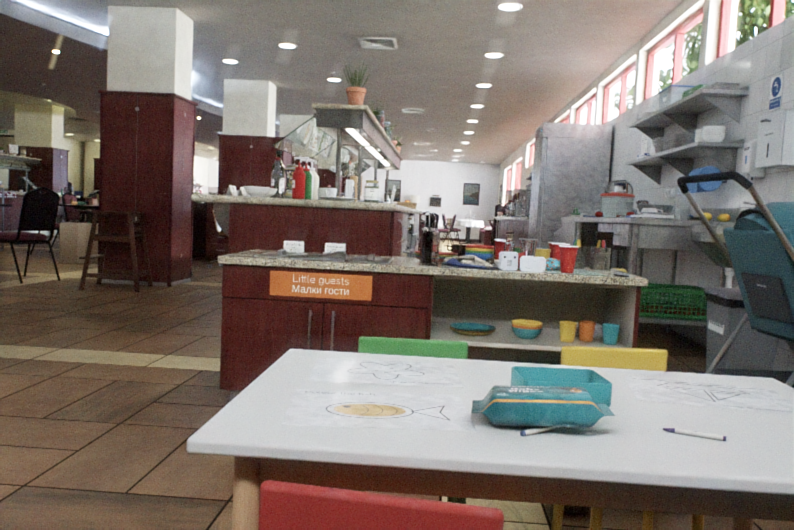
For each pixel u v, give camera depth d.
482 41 7.587
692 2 5.681
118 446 2.385
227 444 0.954
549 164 8.092
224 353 2.870
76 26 7.813
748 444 1.056
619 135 7.803
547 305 3.286
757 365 3.643
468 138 16.947
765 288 2.639
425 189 24.651
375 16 6.827
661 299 5.095
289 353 1.554
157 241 6.988
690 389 1.396
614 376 1.483
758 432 1.122
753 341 3.629
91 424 2.604
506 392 1.072
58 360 3.599
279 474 1.017
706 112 5.223
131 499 1.967
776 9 4.402
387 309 2.815
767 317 2.699
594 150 8.050
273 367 1.410
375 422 1.072
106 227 6.805
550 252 3.205
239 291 2.847
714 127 4.599
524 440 1.022
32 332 4.304
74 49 8.093
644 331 5.587
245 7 6.739
